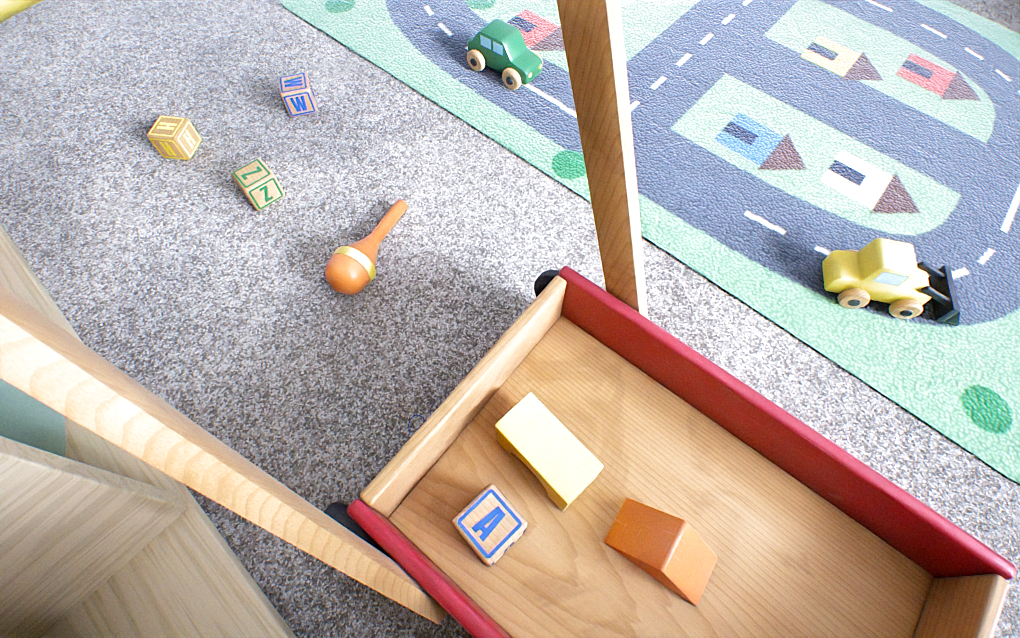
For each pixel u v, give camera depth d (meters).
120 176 0.675
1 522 0.289
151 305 0.580
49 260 0.609
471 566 0.394
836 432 0.518
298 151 0.699
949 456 0.507
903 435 0.517
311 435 0.511
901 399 0.532
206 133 0.715
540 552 0.399
